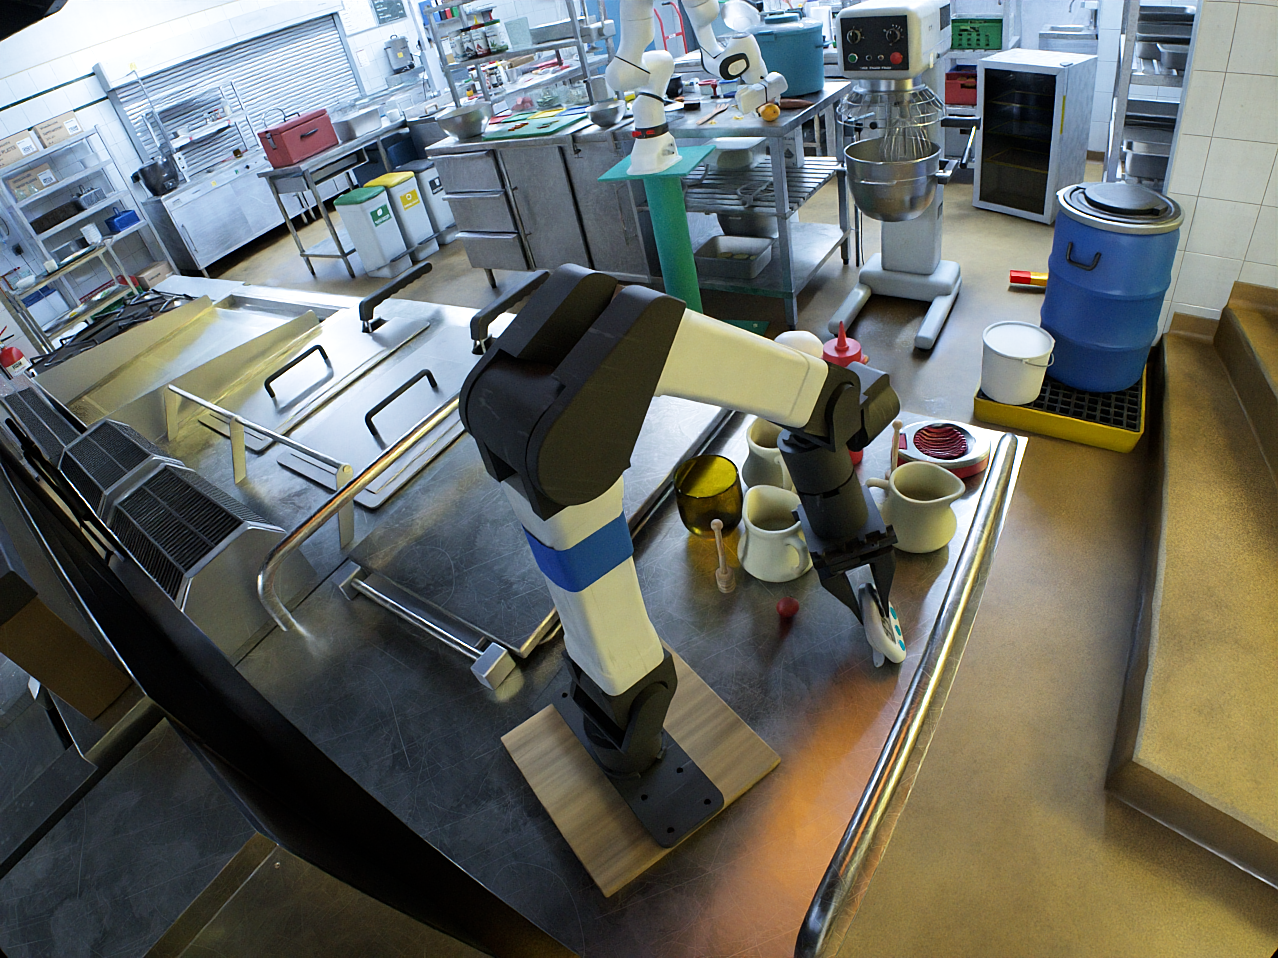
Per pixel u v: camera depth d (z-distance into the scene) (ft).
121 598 5.225
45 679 2.138
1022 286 9.127
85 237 15.724
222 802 2.072
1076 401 6.557
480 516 2.843
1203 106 5.212
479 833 1.879
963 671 4.944
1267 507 4.736
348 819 4.928
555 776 1.955
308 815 3.315
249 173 18.434
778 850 1.690
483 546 2.697
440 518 2.885
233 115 18.216
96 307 12.844
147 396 4.251
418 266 5.111
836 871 1.329
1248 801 3.193
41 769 2.277
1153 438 6.200
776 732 1.967
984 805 4.118
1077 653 4.796
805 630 2.229
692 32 24.624
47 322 15.579
